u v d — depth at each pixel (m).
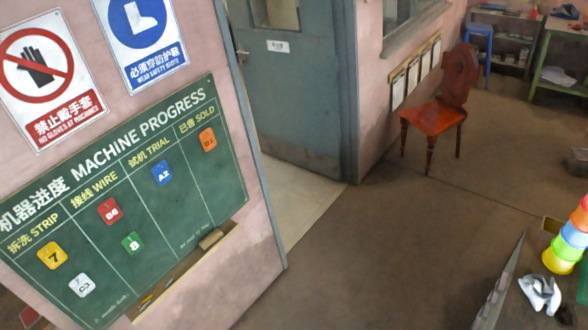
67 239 0.920
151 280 1.238
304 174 2.772
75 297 0.992
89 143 0.898
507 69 3.696
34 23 0.691
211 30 1.108
